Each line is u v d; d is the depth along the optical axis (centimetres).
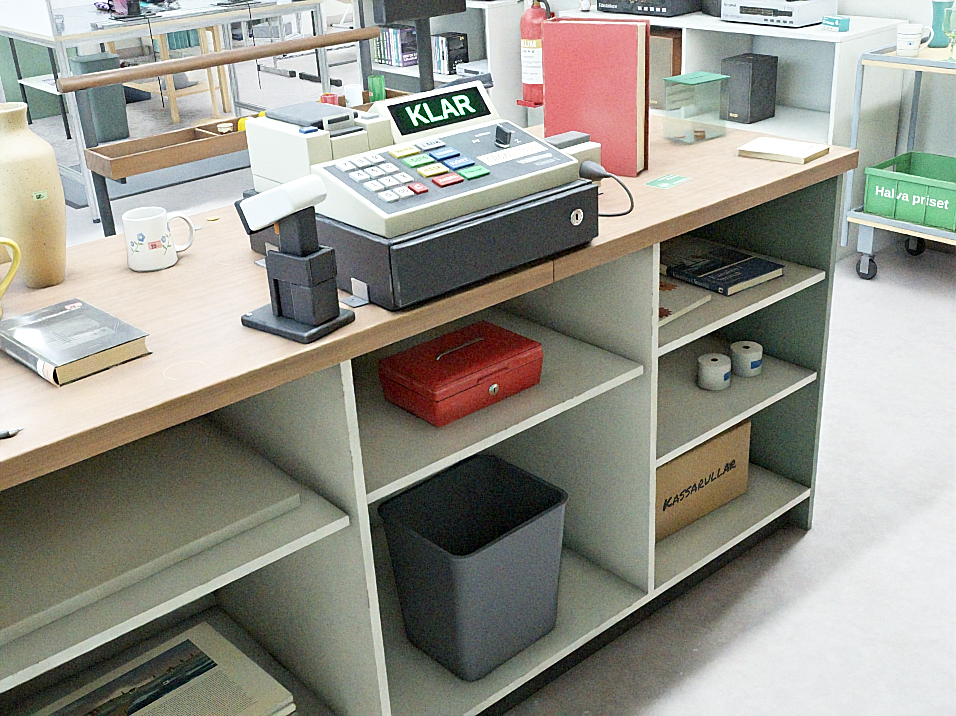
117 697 180.9
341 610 179.3
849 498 271.7
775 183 206.0
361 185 158.8
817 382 243.7
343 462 161.8
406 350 191.9
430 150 170.8
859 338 356.8
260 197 144.3
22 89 729.6
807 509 257.7
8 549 156.0
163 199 552.7
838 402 317.6
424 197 157.9
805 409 248.7
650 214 190.8
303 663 199.9
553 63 211.6
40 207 166.4
